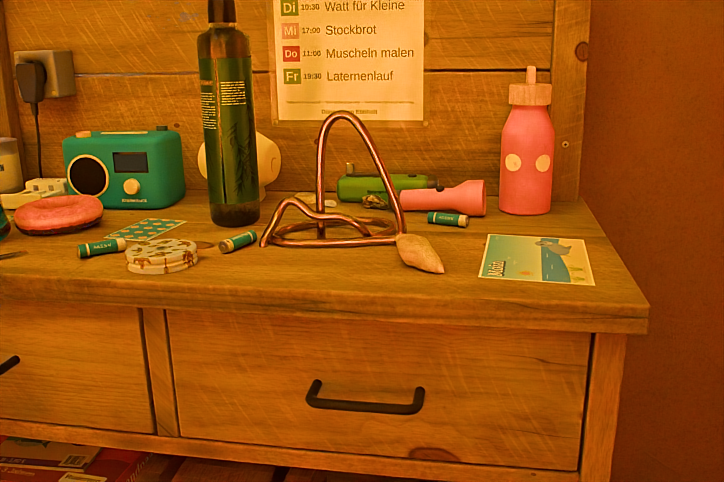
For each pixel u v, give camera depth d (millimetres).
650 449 1087
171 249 664
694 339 1018
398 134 939
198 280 621
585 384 597
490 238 737
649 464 1096
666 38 909
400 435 644
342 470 669
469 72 899
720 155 934
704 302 998
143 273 639
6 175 963
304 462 674
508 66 887
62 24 976
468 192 814
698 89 916
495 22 874
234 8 743
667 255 992
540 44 872
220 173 772
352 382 636
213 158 770
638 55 927
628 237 1002
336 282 611
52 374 695
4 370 673
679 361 1033
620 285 592
